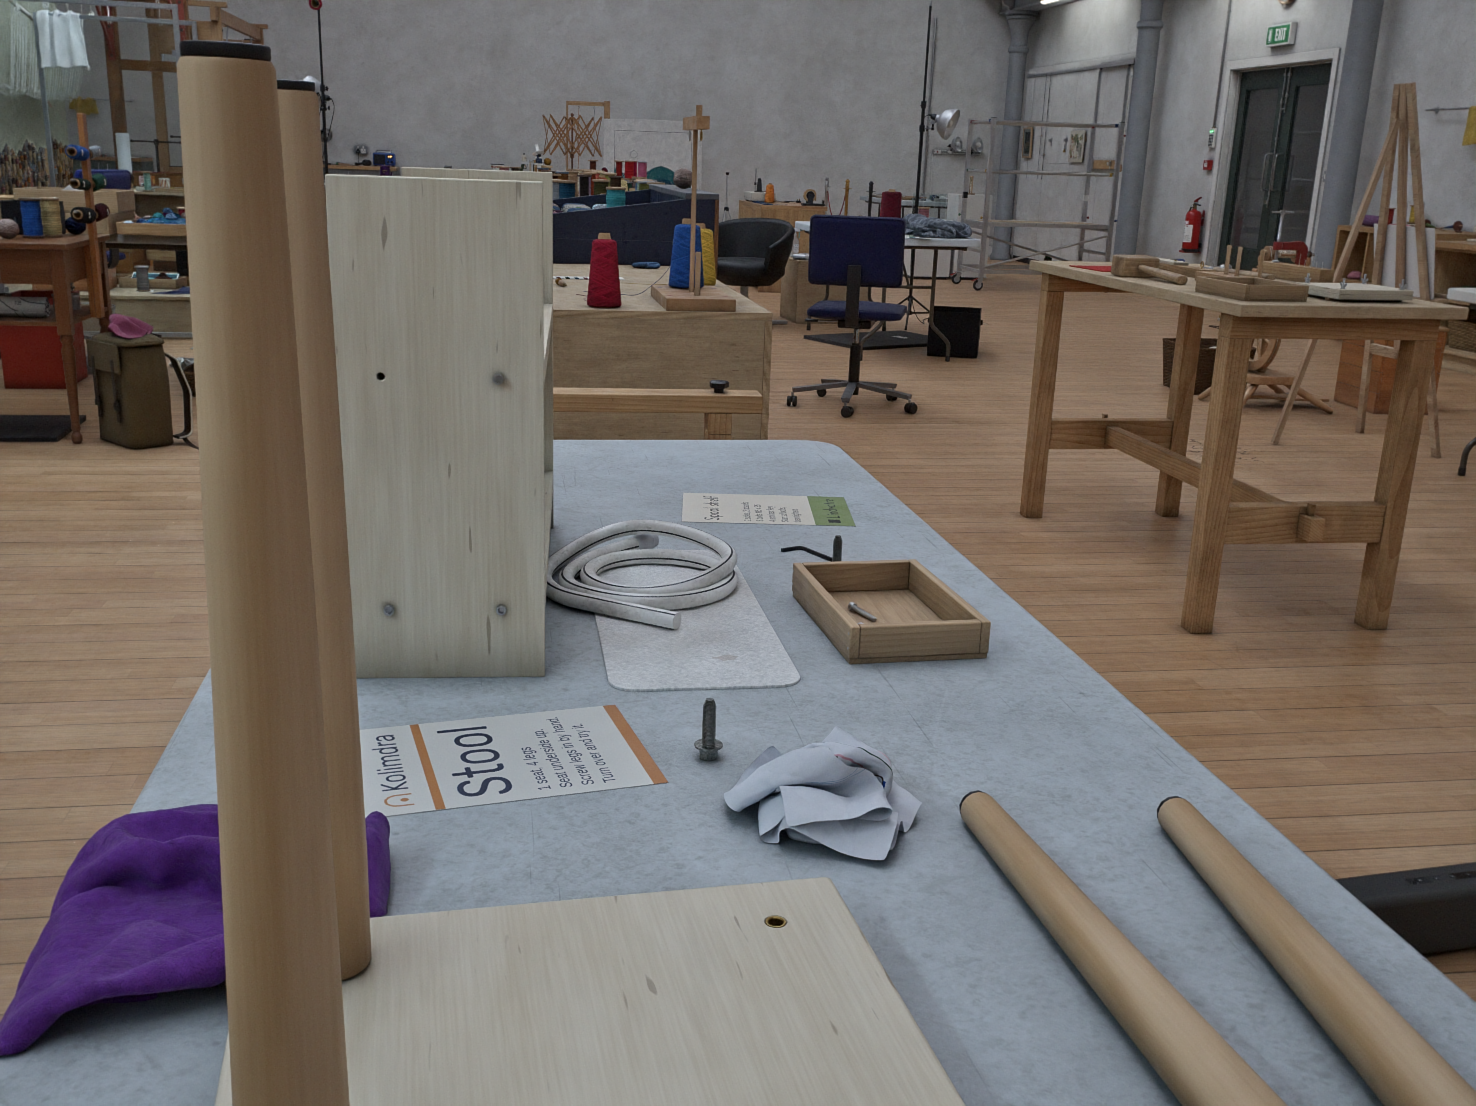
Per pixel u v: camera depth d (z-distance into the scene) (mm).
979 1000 735
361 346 1073
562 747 1026
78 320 5407
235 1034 438
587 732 1054
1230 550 4469
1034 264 4633
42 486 4760
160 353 5369
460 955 711
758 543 1588
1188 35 13410
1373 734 3034
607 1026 658
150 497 4665
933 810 948
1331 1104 664
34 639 3327
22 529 4239
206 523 396
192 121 365
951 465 5588
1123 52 14794
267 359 383
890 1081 626
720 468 1963
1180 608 3859
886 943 785
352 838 670
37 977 726
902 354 8766
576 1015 665
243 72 363
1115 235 14271
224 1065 623
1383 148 5942
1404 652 3565
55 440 5445
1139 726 1104
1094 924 757
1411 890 2145
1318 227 10759
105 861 798
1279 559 4384
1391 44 10395
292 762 414
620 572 1453
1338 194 10586
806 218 12373
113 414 5397
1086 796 977
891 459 5663
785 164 17516
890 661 1224
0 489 4700
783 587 1429
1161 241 13985
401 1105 599
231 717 407
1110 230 13418
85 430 5678
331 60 16356
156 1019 697
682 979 697
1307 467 5777
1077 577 4118
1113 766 1028
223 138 364
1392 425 3616
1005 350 9118
